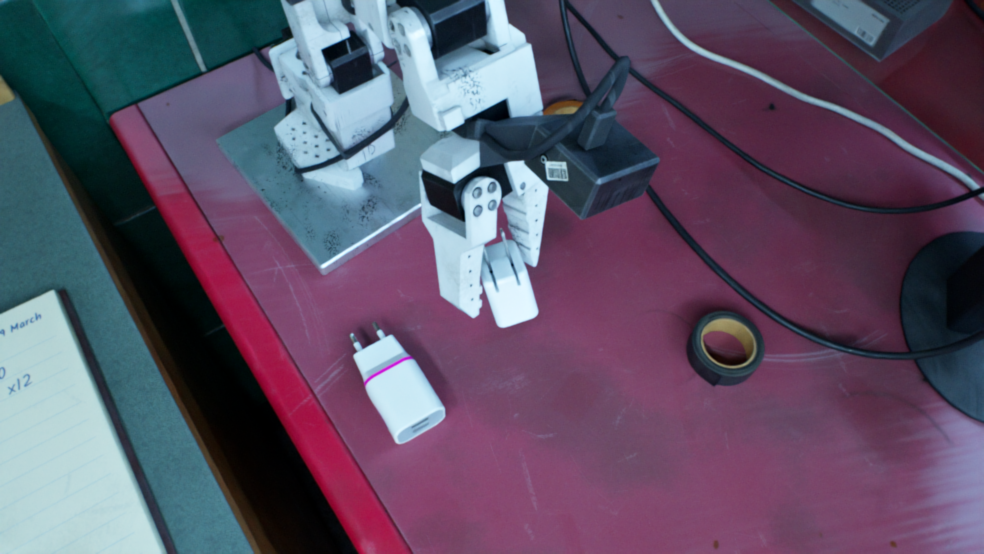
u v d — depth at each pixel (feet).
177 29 2.121
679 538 1.634
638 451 1.728
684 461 1.719
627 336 1.874
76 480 1.432
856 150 2.195
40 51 1.947
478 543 1.618
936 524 1.662
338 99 1.691
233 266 1.945
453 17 1.090
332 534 4.155
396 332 1.863
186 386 1.935
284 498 2.793
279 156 2.069
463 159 1.218
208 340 3.364
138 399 1.552
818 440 1.752
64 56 1.997
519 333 1.870
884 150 2.198
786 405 1.793
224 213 2.026
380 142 1.903
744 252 2.007
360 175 1.987
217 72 2.283
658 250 2.003
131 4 1.986
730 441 1.746
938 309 1.882
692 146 2.185
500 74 1.179
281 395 1.774
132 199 2.502
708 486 1.692
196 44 2.197
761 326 1.898
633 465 1.712
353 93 1.703
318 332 1.857
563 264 1.974
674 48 2.385
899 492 1.695
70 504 1.409
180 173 2.089
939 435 1.765
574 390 1.799
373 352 1.753
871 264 1.999
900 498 1.689
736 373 1.764
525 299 1.406
